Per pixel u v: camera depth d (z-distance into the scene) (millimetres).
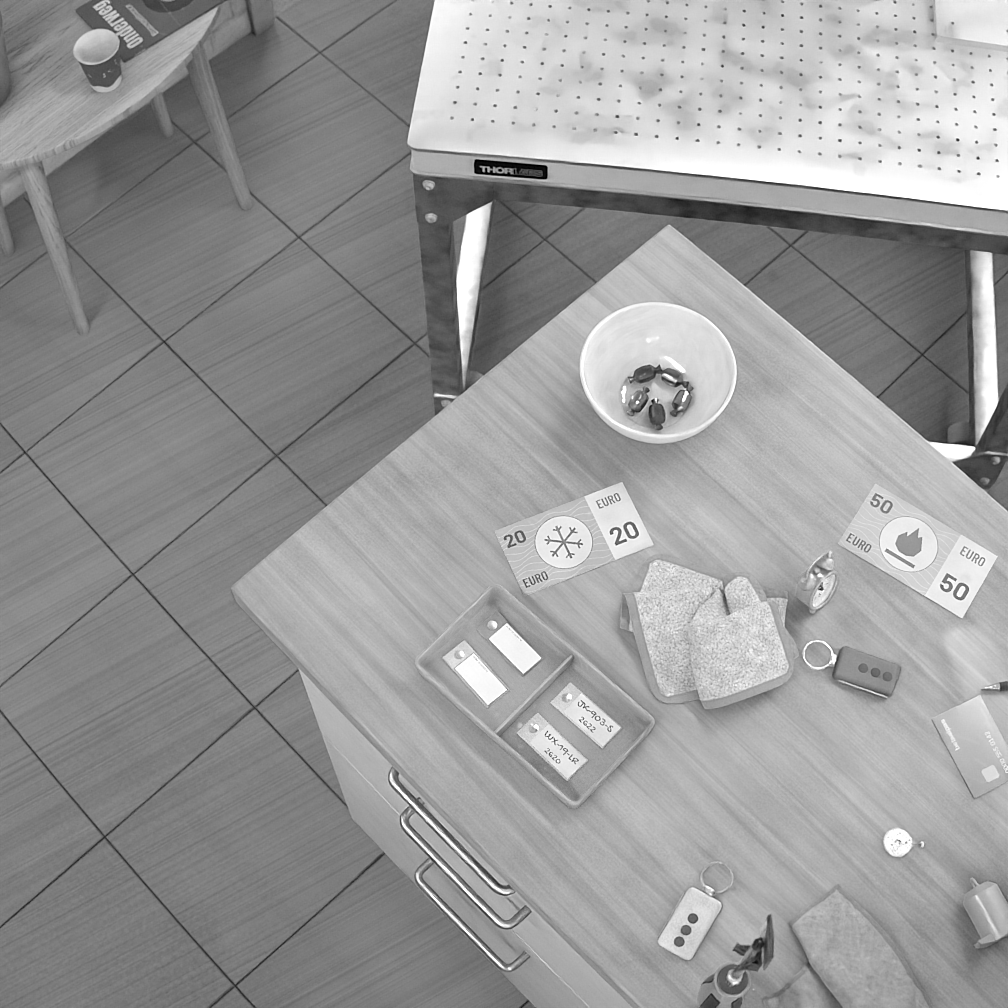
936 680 1528
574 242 2888
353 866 2411
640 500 1613
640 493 1616
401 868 2282
